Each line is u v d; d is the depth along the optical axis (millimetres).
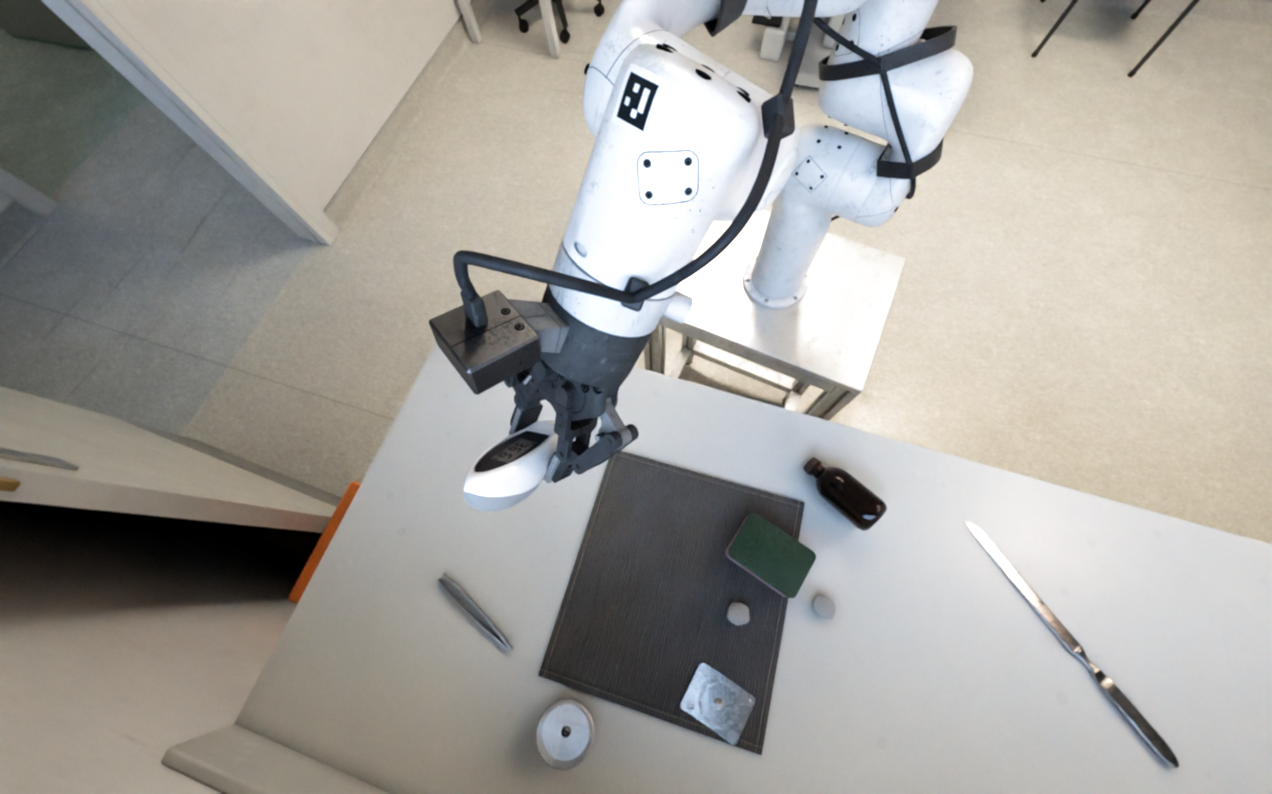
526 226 1932
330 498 1399
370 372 1711
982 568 582
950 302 1739
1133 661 541
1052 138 2013
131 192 2071
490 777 521
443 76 2270
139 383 1726
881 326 835
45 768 420
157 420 1670
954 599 570
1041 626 557
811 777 511
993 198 1907
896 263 881
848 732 525
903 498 615
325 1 1640
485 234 1924
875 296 857
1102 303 1717
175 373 1736
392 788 520
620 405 675
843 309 849
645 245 230
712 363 1680
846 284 868
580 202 238
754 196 201
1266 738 511
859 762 515
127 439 1064
